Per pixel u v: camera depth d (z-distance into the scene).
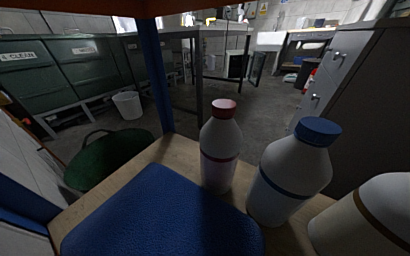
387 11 1.258
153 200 0.261
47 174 0.624
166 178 0.298
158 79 0.420
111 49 1.524
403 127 0.425
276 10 2.810
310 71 2.018
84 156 0.748
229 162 0.238
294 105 1.769
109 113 1.795
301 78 2.151
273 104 1.820
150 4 0.298
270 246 0.238
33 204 0.258
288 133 1.048
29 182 0.396
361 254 0.168
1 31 1.276
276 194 0.193
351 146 0.529
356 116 0.474
